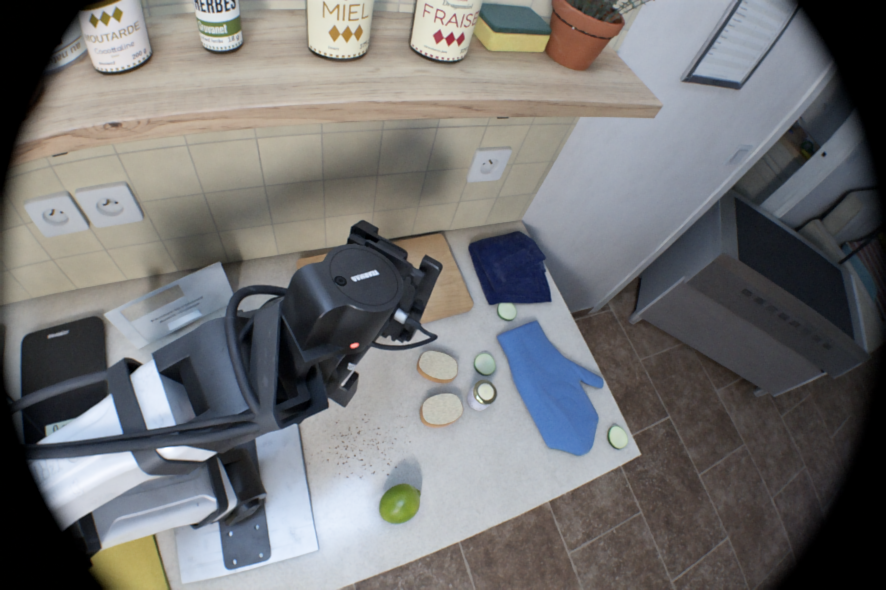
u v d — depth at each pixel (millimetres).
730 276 1563
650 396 1916
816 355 1607
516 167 846
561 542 1477
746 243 1617
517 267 915
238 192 646
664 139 959
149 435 213
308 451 644
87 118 290
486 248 909
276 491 593
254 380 240
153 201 593
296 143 608
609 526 1546
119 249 645
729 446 1865
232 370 241
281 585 536
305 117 367
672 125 919
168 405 227
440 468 678
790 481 1834
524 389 777
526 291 895
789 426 2017
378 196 776
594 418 776
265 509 576
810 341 1575
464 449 704
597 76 519
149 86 324
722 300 1665
